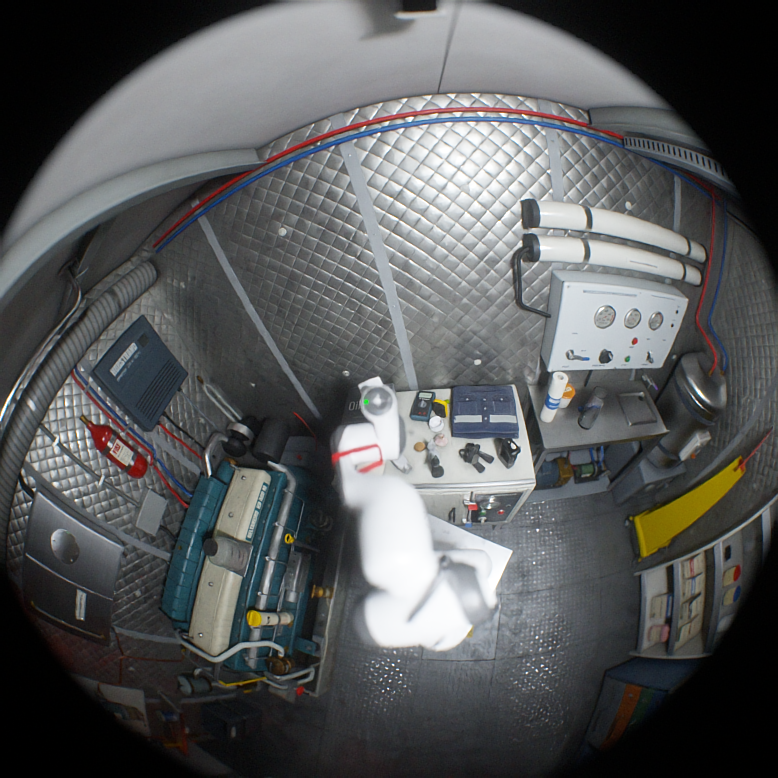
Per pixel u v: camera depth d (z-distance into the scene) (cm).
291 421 168.4
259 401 155.8
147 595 69.2
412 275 83.5
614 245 48.7
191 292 94.6
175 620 59.2
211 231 71.6
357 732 64.7
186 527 89.7
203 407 136.9
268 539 103.7
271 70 10.8
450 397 118.4
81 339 49.5
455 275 80.8
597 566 103.8
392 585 28.8
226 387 149.3
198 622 65.6
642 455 89.7
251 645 66.6
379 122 42.1
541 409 103.8
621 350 73.7
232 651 59.2
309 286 91.3
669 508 72.2
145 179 20.1
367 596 31.6
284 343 115.7
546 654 79.3
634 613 66.6
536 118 30.6
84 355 59.6
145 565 76.3
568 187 45.6
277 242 77.1
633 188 33.1
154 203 40.2
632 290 54.4
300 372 130.0
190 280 89.3
